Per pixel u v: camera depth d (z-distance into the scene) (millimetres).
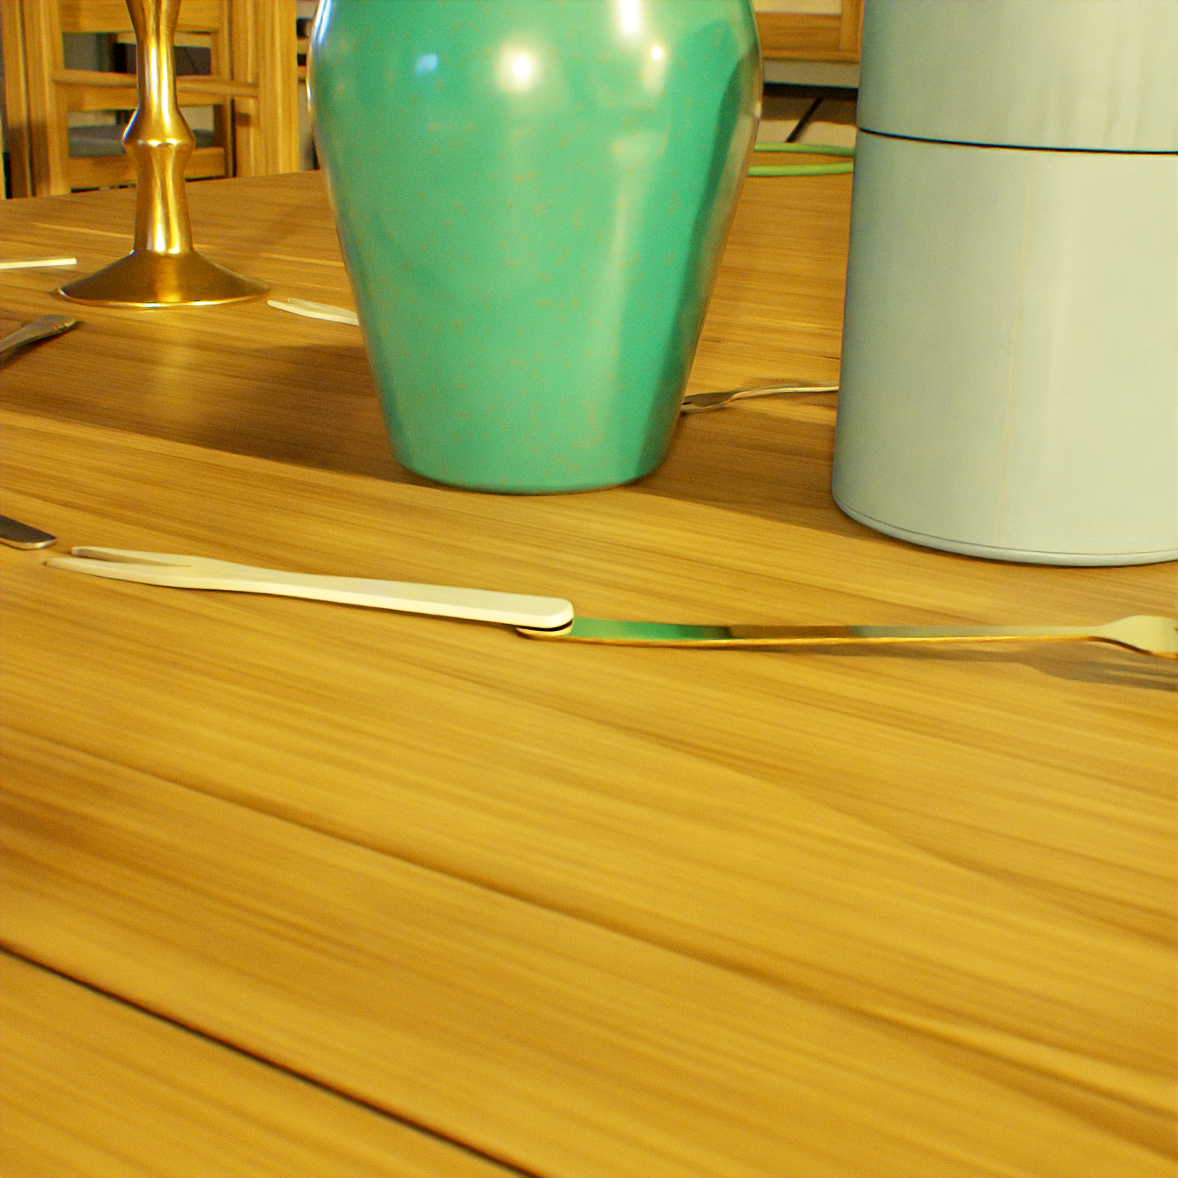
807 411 587
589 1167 208
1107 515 426
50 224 964
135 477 489
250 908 263
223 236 937
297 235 948
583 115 430
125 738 322
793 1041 234
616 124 433
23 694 341
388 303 467
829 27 3896
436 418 474
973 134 410
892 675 362
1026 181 407
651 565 427
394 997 241
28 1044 228
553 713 339
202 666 357
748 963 254
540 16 425
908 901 272
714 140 451
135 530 442
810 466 519
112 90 2540
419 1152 209
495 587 408
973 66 407
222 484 484
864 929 264
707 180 456
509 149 432
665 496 485
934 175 419
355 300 484
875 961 255
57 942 252
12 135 2439
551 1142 212
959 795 309
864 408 450
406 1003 240
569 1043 232
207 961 249
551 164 434
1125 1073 230
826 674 362
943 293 423
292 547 433
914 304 430
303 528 448
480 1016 237
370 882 272
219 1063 225
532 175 435
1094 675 365
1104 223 406
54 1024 233
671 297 466
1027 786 313
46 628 375
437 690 348
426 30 430
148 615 384
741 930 262
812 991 248
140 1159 207
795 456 530
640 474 490
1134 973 254
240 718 332
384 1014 237
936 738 332
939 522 437
